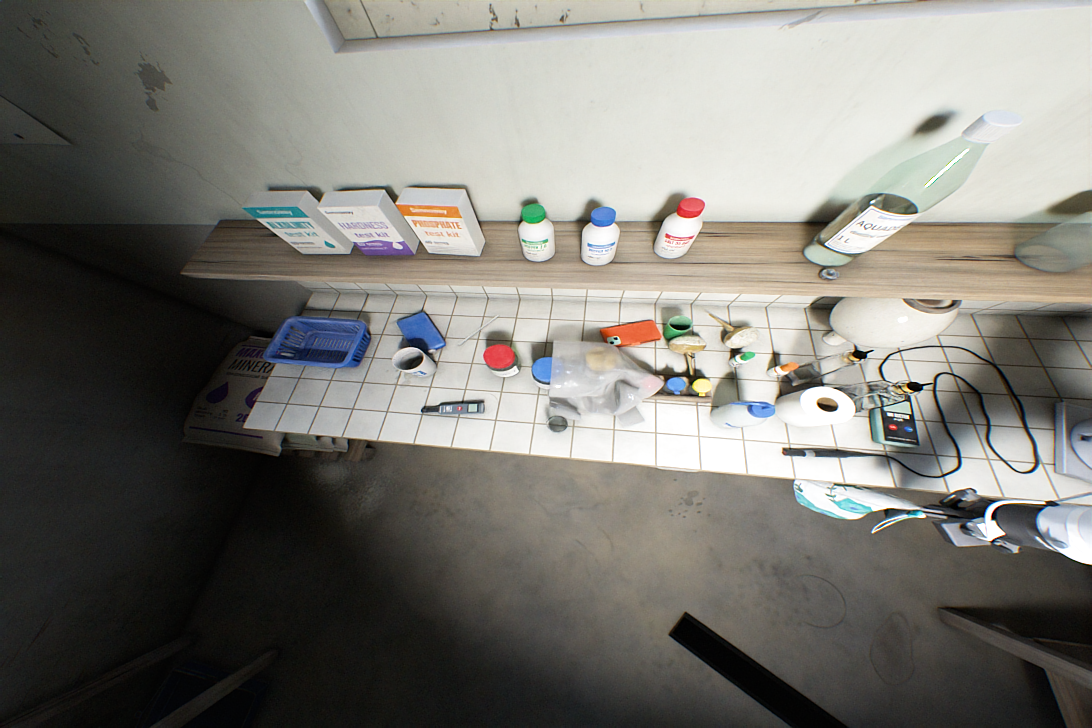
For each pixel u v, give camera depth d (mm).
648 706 1182
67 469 1037
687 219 500
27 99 492
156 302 1211
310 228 584
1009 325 825
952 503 564
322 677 1298
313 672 1308
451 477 1583
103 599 1151
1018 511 481
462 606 1358
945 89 379
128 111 497
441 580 1404
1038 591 1224
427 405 868
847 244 492
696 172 515
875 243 483
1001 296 504
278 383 936
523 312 968
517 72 400
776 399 797
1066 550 425
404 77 417
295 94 450
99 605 1142
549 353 903
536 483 1538
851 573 1294
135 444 1194
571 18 370
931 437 732
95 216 774
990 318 837
